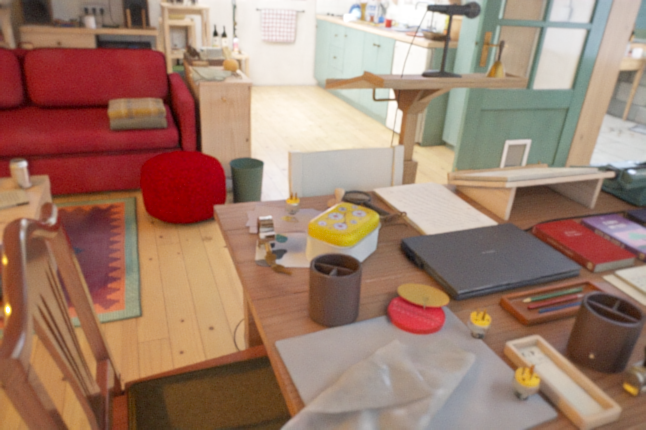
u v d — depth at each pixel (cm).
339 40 568.8
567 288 102.6
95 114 320.2
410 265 108.8
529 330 90.4
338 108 555.8
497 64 157.9
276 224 121.3
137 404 105.4
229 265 243.2
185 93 312.2
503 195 132.7
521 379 72.8
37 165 284.9
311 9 622.8
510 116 325.4
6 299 63.6
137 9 445.0
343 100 591.9
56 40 418.7
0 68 302.8
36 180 224.0
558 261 109.7
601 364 80.8
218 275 234.6
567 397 74.9
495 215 135.9
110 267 233.8
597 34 318.7
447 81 146.5
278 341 82.7
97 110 327.8
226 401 108.1
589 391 75.9
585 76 330.2
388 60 466.6
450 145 440.0
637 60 553.0
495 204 136.1
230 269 240.0
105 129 293.4
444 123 440.5
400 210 131.6
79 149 289.3
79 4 451.9
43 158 285.8
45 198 218.8
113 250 247.9
